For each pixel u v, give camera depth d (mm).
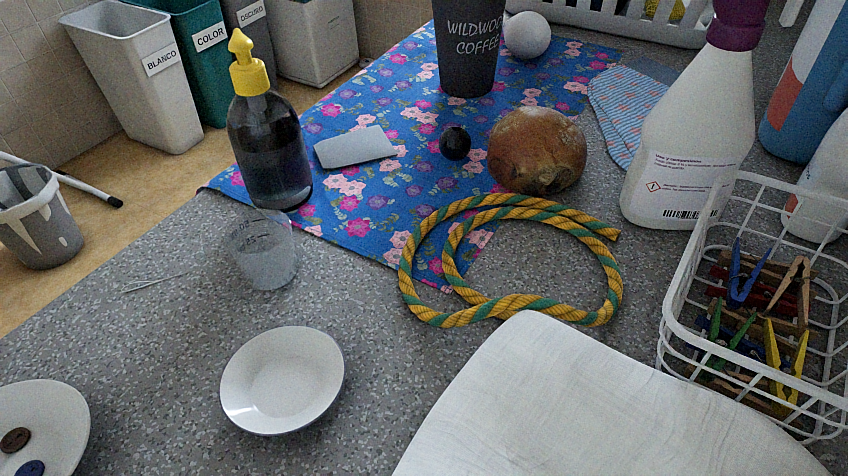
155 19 1946
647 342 407
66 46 1996
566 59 729
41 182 1711
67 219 1705
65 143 2113
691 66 408
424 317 413
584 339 344
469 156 578
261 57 2326
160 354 413
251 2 2168
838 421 358
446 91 670
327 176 561
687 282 418
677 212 472
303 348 401
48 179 1617
